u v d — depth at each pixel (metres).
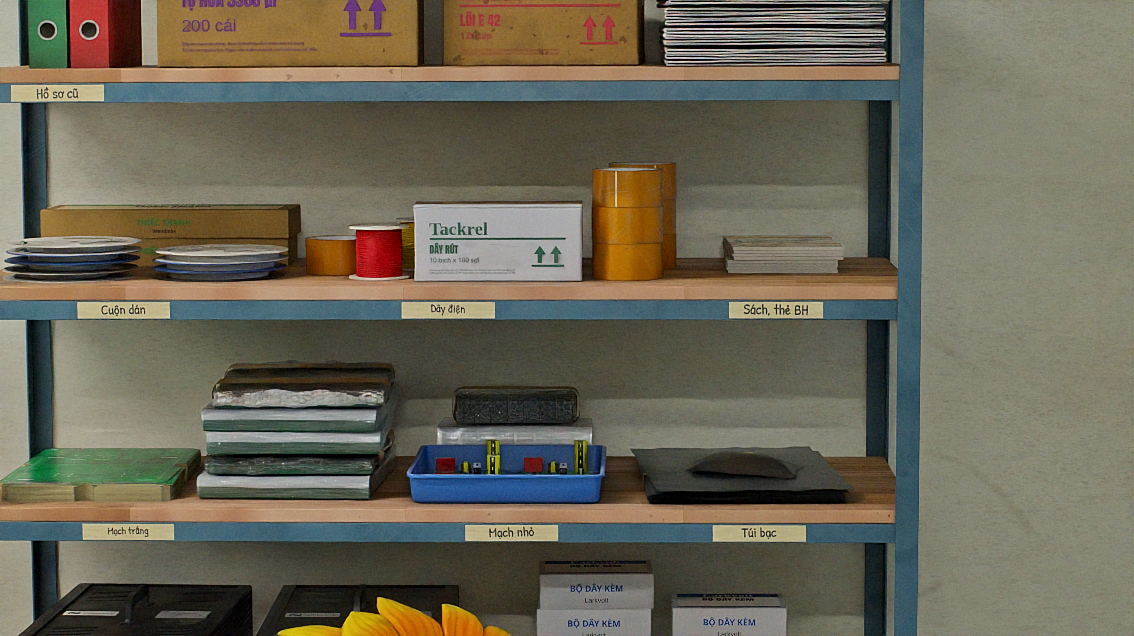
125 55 3.600
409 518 3.477
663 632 3.940
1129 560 3.908
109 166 3.893
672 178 3.677
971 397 3.890
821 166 3.861
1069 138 3.846
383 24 3.488
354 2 3.483
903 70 3.391
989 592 3.919
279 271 3.668
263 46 3.487
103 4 3.479
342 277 3.574
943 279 3.873
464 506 3.494
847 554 3.919
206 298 3.455
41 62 3.489
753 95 3.403
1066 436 3.891
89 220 3.743
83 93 3.429
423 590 3.867
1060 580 3.914
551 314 3.441
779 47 3.487
